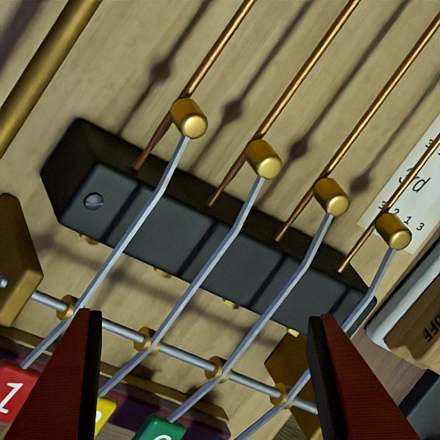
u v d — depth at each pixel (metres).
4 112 0.353
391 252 0.424
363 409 0.163
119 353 0.466
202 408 0.485
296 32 0.416
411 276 0.545
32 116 0.399
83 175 0.379
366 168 0.458
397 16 0.426
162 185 0.371
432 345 0.520
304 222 0.462
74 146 0.395
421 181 0.470
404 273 0.548
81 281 0.442
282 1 0.408
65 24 0.344
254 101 0.425
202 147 0.428
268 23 0.411
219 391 0.494
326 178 0.413
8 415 0.407
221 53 0.411
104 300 0.450
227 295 0.421
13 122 0.354
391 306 0.546
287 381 0.475
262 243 0.415
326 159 0.449
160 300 0.459
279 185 0.449
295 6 0.411
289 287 0.410
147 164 0.407
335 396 0.169
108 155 0.386
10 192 0.412
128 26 0.394
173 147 0.424
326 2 0.414
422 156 0.431
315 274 0.429
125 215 0.389
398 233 0.421
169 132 0.420
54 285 0.438
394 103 0.446
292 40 0.417
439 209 0.481
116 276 0.446
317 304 0.437
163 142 0.422
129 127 0.414
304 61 0.423
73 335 0.178
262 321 0.414
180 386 0.485
